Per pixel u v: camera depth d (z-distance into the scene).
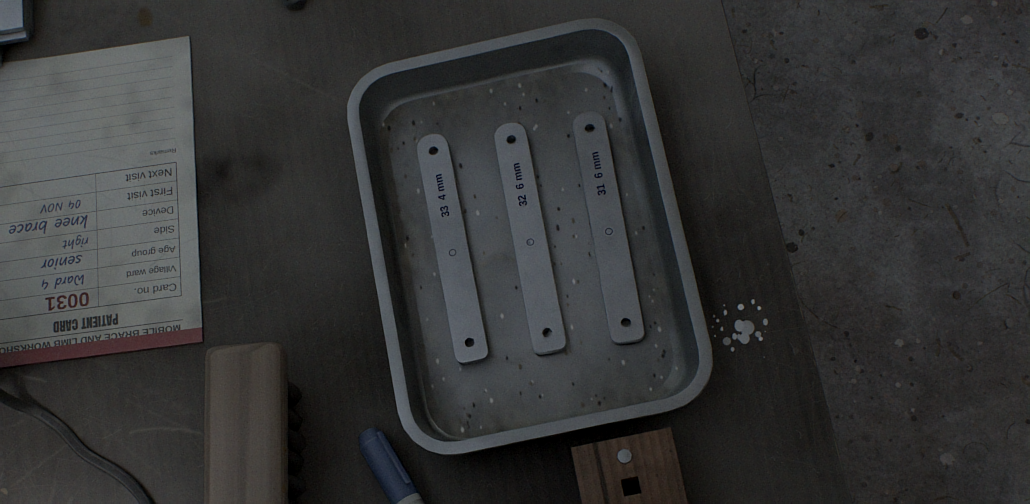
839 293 1.758
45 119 1.043
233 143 1.020
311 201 1.000
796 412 0.916
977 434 1.692
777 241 0.947
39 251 1.016
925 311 1.738
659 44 0.995
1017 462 1.678
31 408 0.970
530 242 0.961
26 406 0.967
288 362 0.971
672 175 0.969
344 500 0.941
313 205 0.999
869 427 1.711
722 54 0.987
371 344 0.966
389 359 0.930
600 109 0.986
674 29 0.997
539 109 0.992
